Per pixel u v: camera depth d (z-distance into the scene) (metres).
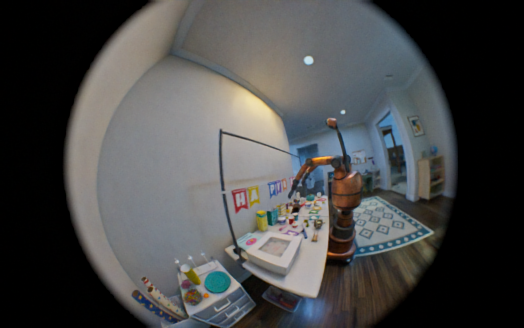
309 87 1.193
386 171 0.902
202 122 0.603
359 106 1.187
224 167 0.735
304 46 0.356
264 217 0.818
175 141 0.417
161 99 0.262
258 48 0.475
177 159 0.426
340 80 0.736
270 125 1.573
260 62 0.727
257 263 0.330
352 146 2.336
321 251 0.317
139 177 0.178
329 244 0.548
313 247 0.390
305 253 0.360
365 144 1.874
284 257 0.299
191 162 0.512
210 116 0.667
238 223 0.711
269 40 0.346
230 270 0.425
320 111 1.977
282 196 1.450
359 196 0.431
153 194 0.244
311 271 0.192
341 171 0.589
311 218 0.826
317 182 7.116
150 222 0.166
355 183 0.470
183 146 0.469
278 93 1.465
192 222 0.410
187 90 0.442
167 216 0.282
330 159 0.677
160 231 0.198
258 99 1.443
